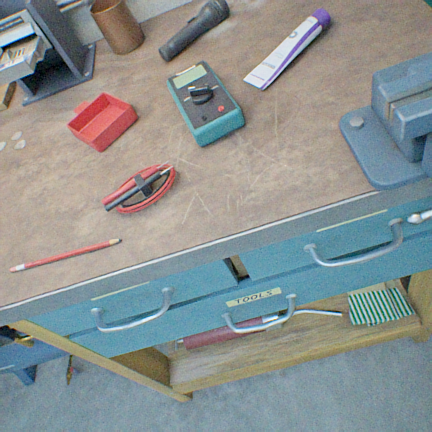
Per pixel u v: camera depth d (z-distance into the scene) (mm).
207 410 1174
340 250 587
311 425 1067
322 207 440
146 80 719
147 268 478
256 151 523
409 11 594
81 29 871
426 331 1015
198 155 554
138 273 484
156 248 479
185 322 711
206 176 525
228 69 656
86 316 627
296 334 1039
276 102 568
